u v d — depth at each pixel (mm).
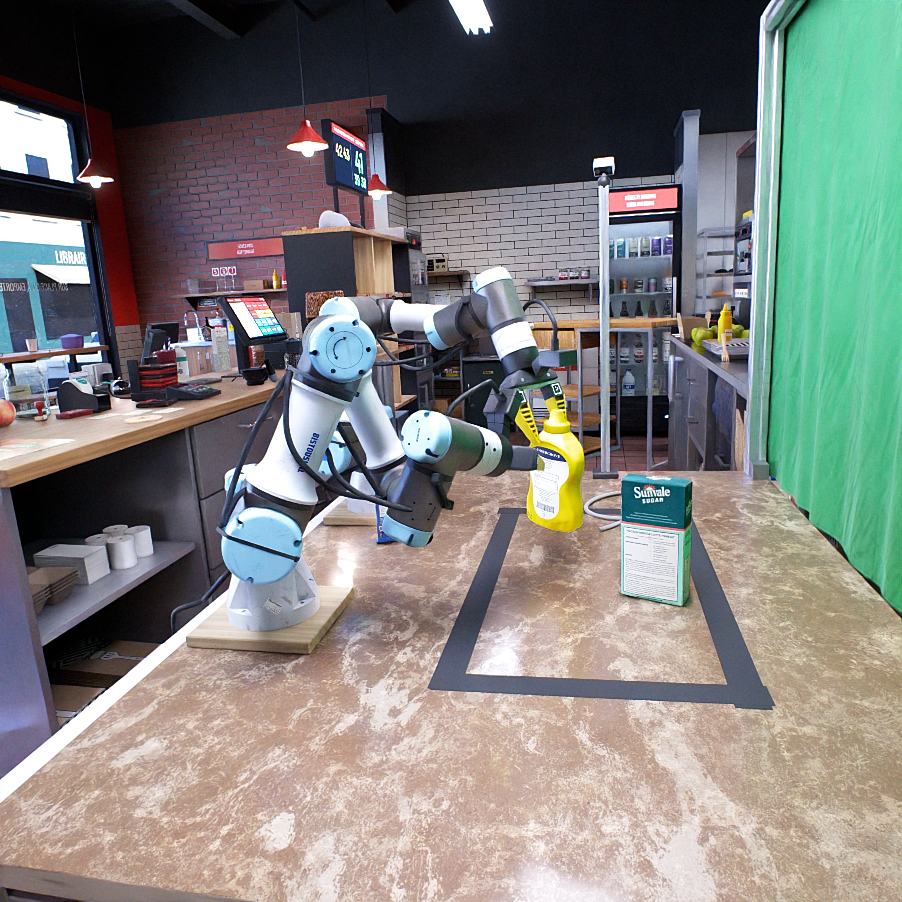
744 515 1311
